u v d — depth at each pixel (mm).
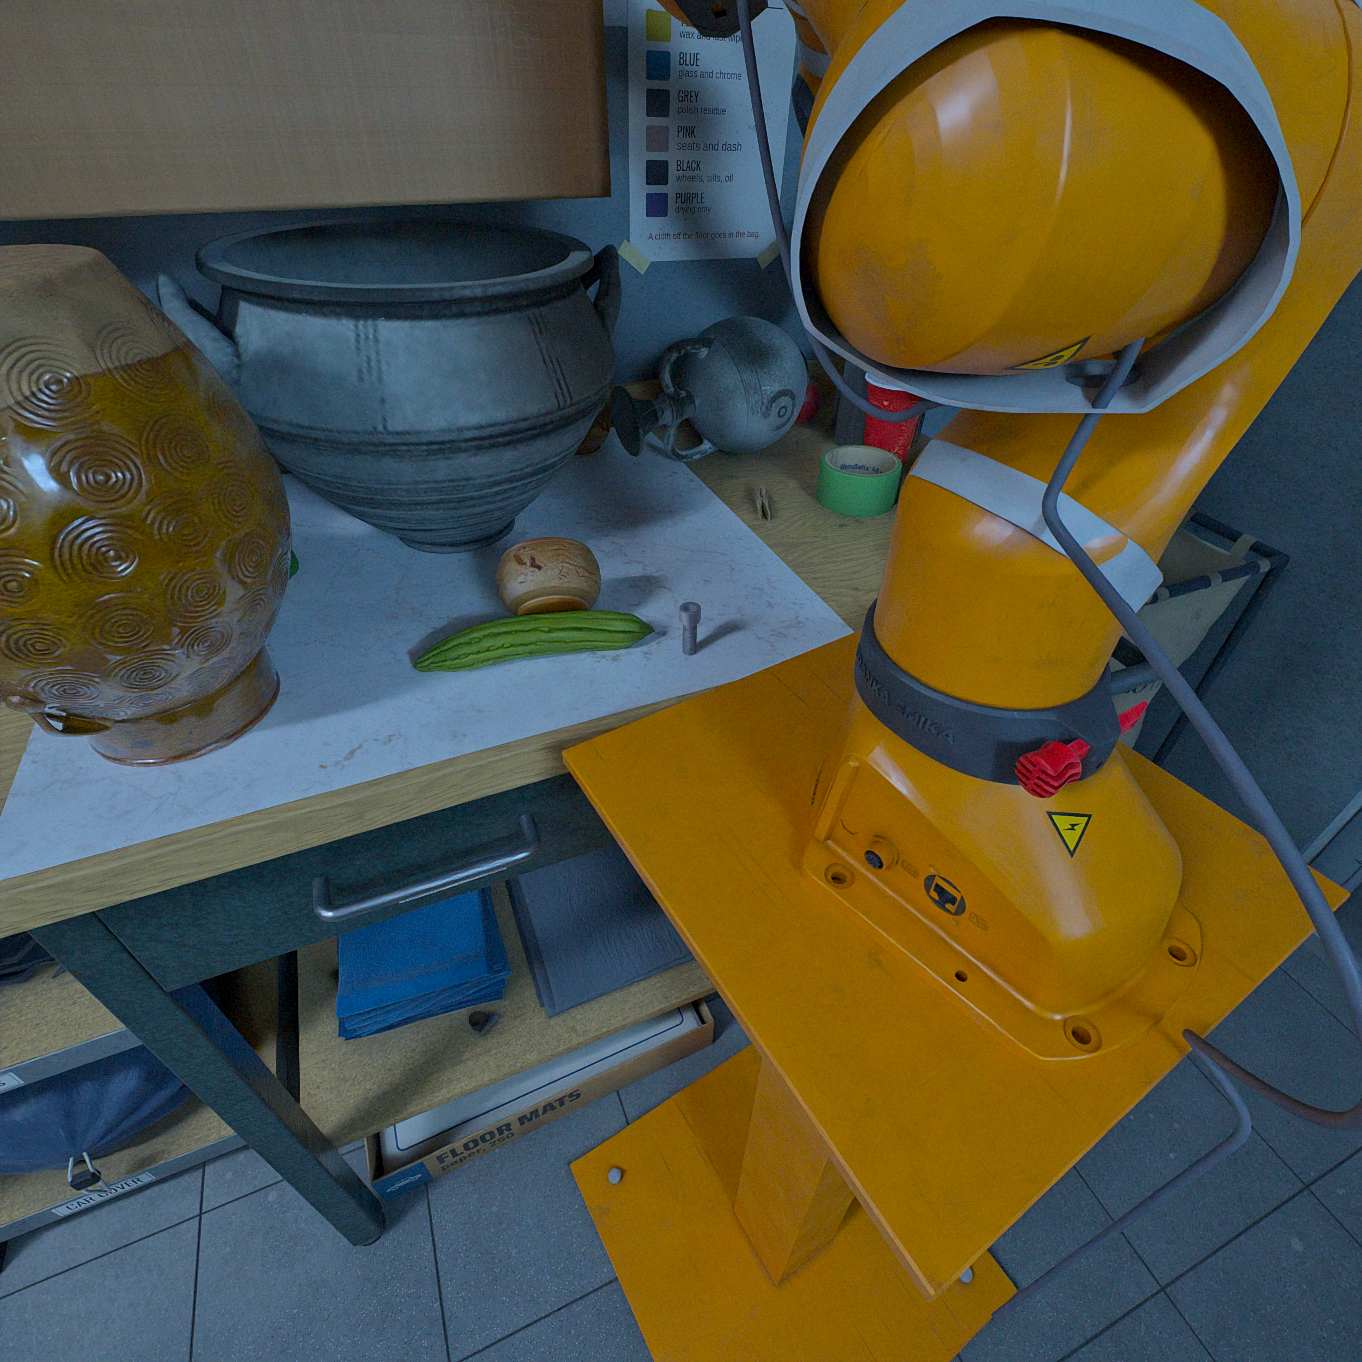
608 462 920
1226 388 260
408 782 506
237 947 565
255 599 467
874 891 401
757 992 366
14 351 344
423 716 555
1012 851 335
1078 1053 337
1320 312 250
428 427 548
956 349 202
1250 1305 974
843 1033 351
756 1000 363
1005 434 300
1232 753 200
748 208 949
